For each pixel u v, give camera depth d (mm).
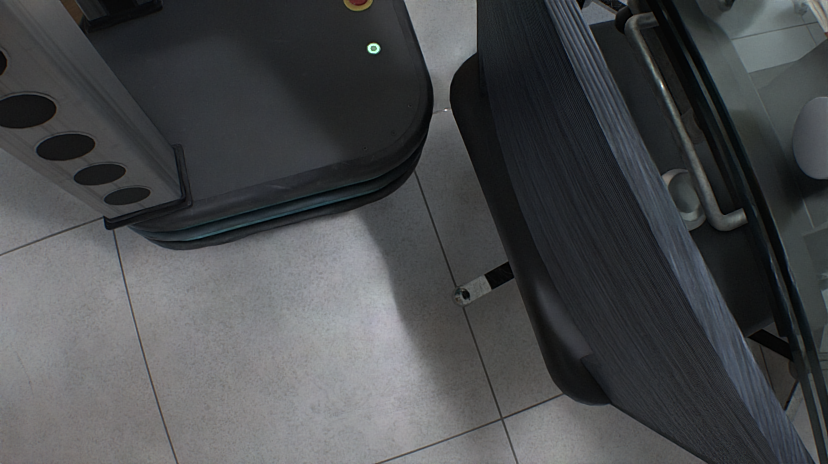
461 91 700
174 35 887
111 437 991
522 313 1113
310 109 877
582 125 258
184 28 891
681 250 225
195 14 898
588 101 236
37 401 989
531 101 344
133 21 887
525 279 659
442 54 1219
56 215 1073
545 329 647
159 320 1050
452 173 1162
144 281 1063
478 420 1062
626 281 296
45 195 1079
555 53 257
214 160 847
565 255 421
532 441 1061
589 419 1079
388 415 1051
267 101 874
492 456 1049
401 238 1125
